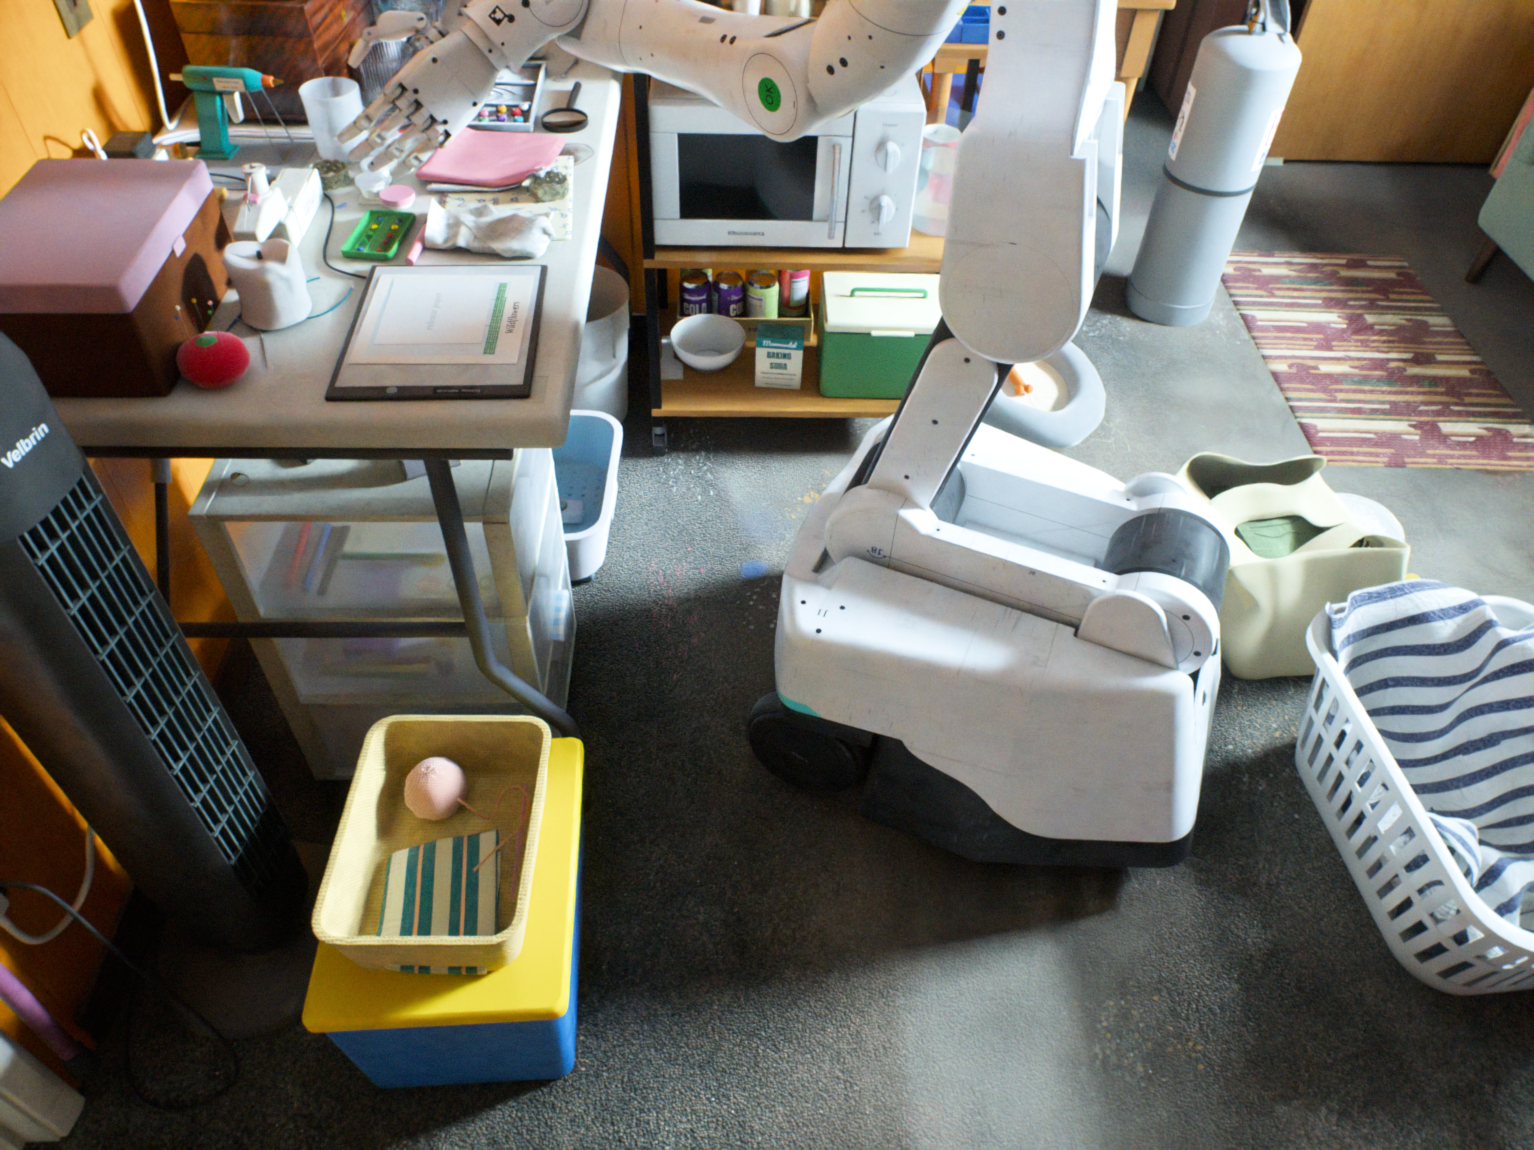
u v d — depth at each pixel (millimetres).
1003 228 1077
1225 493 1863
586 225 1328
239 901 1248
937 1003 1419
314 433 1061
